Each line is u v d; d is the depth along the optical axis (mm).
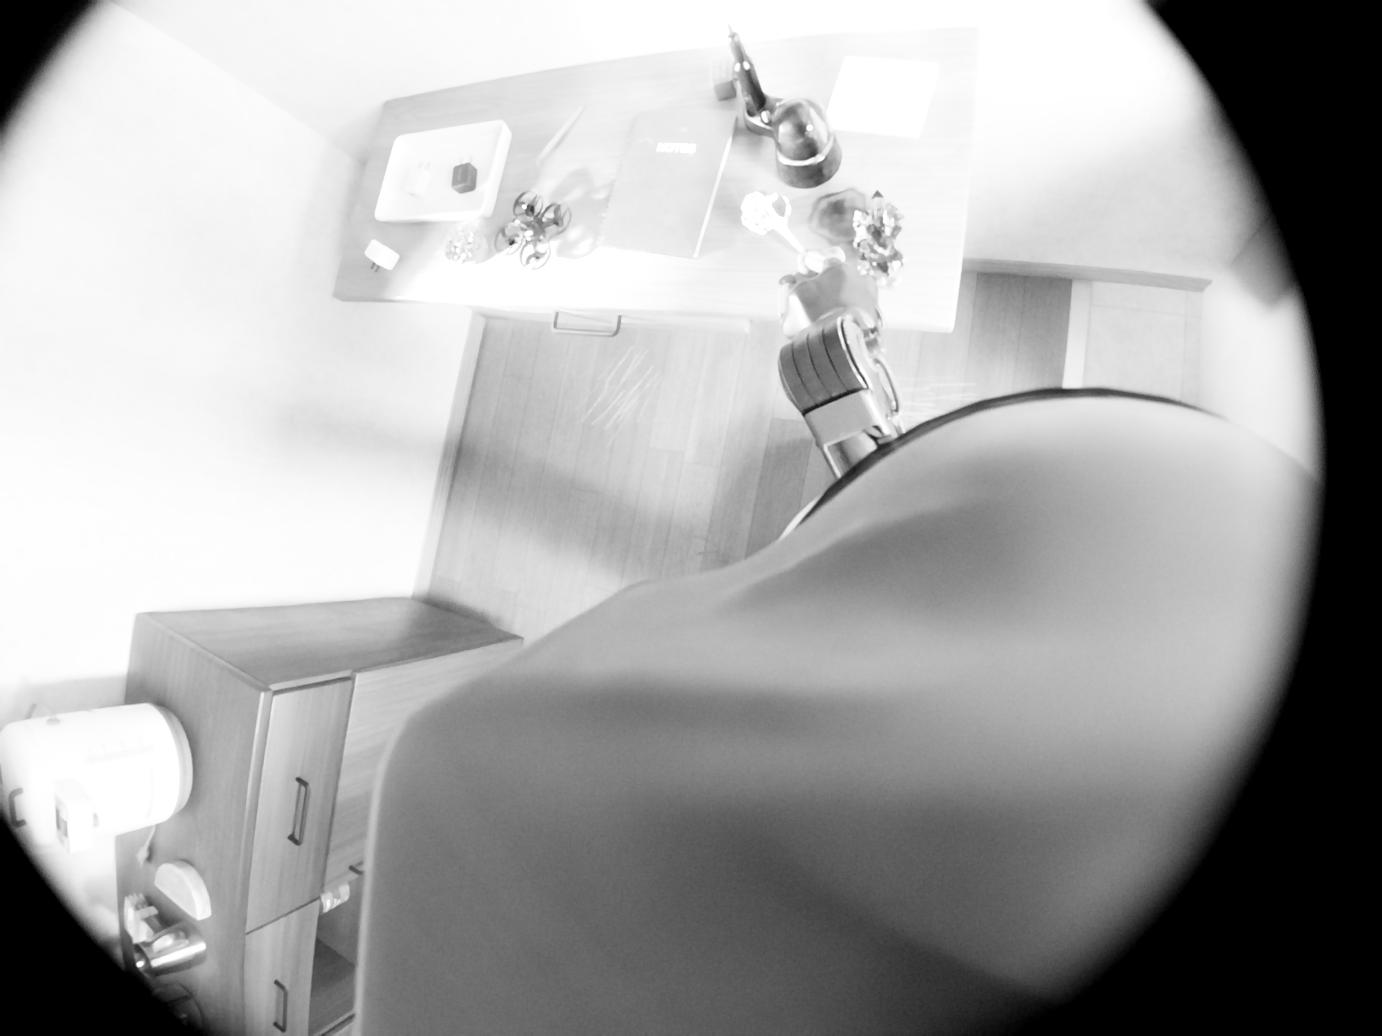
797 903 57
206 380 1152
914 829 54
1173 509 70
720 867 60
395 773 79
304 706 971
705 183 784
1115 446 81
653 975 61
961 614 72
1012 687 59
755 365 1498
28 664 909
